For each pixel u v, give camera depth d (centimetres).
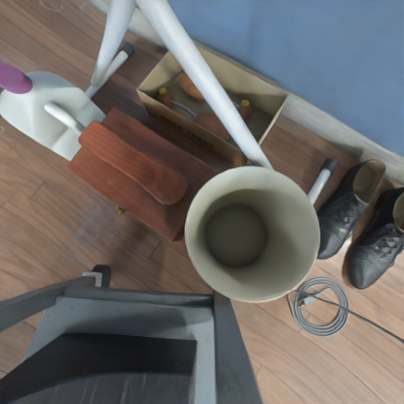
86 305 36.5
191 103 68.1
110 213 61.7
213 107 31.2
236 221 60.8
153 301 38.3
